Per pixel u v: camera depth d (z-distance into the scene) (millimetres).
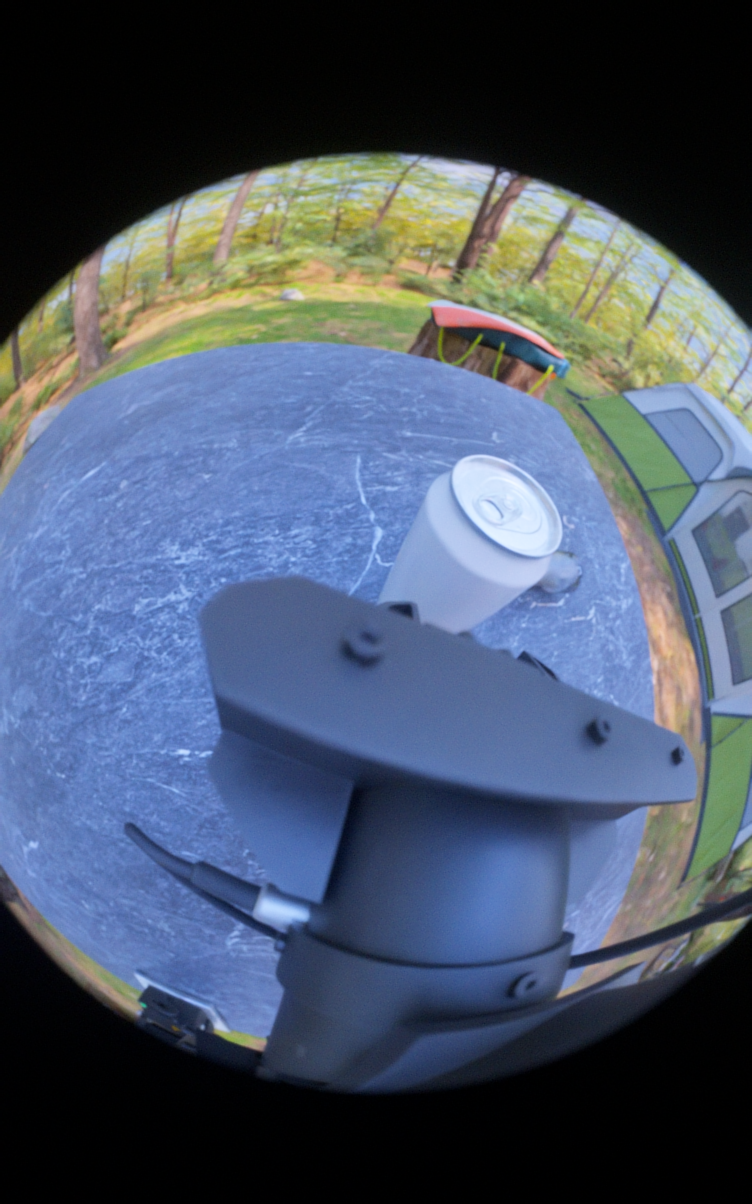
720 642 1357
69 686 178
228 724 50
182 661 220
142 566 236
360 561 281
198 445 296
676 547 1842
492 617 290
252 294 3007
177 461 283
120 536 239
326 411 351
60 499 229
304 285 3601
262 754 52
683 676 1444
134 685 202
